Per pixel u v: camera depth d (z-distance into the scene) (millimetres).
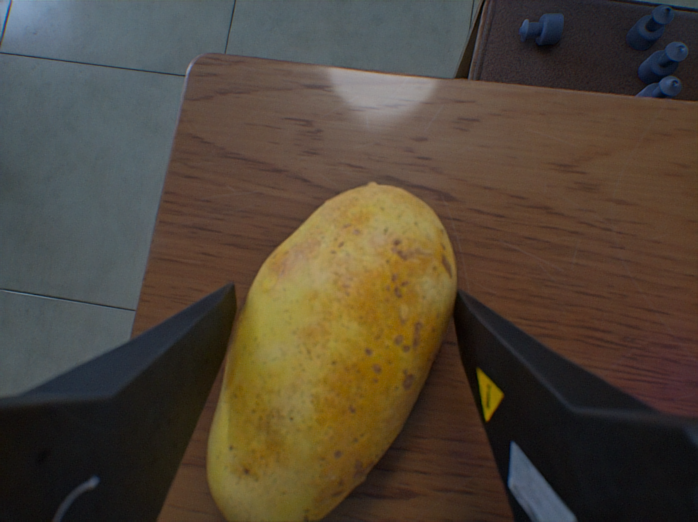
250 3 1014
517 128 164
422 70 962
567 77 473
